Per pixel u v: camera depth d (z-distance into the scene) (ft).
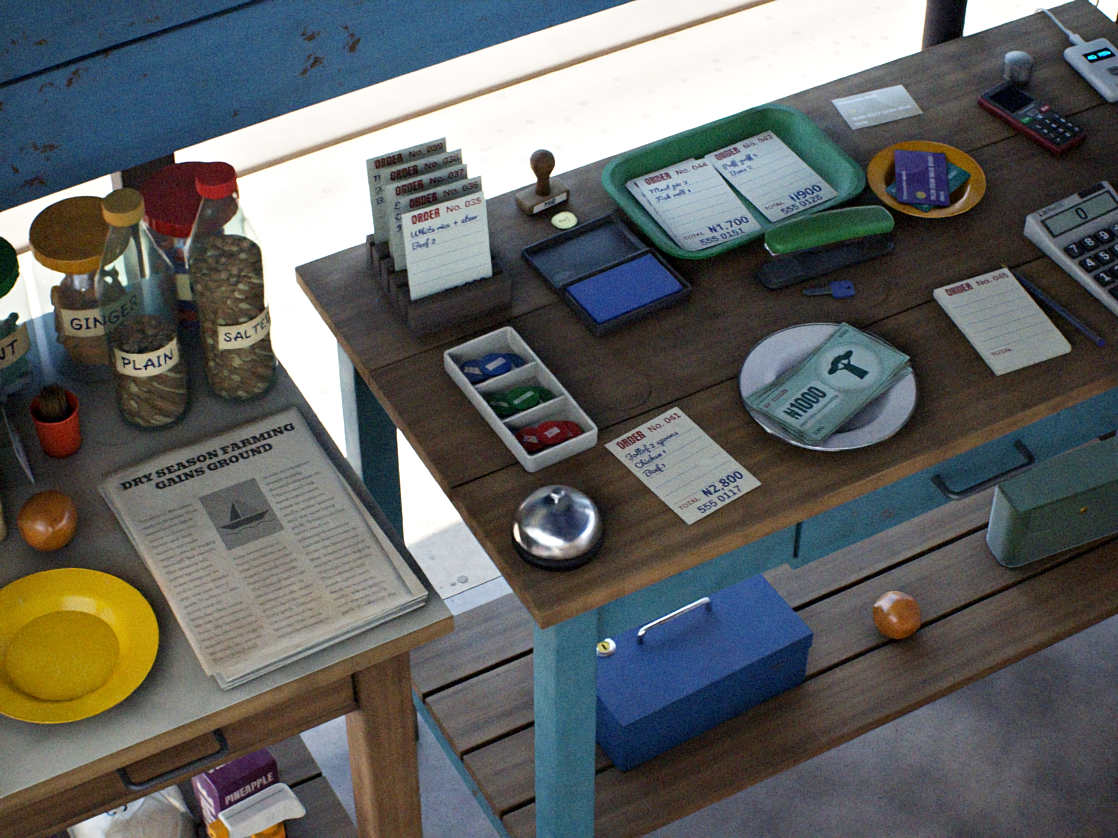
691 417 7.698
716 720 9.041
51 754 6.609
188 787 8.625
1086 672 10.173
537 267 8.135
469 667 9.267
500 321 7.998
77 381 7.611
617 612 7.566
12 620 6.892
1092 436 8.297
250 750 7.134
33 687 6.753
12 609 6.904
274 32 7.735
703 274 8.159
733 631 9.023
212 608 6.907
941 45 9.052
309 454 7.324
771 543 7.740
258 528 7.118
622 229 8.295
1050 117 8.684
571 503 7.225
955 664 9.282
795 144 8.616
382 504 8.857
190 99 7.742
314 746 9.898
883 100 8.811
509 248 8.242
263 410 7.526
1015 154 8.613
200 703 6.739
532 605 7.180
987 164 8.572
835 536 7.872
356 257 8.209
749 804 9.711
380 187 7.977
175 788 8.215
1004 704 10.058
